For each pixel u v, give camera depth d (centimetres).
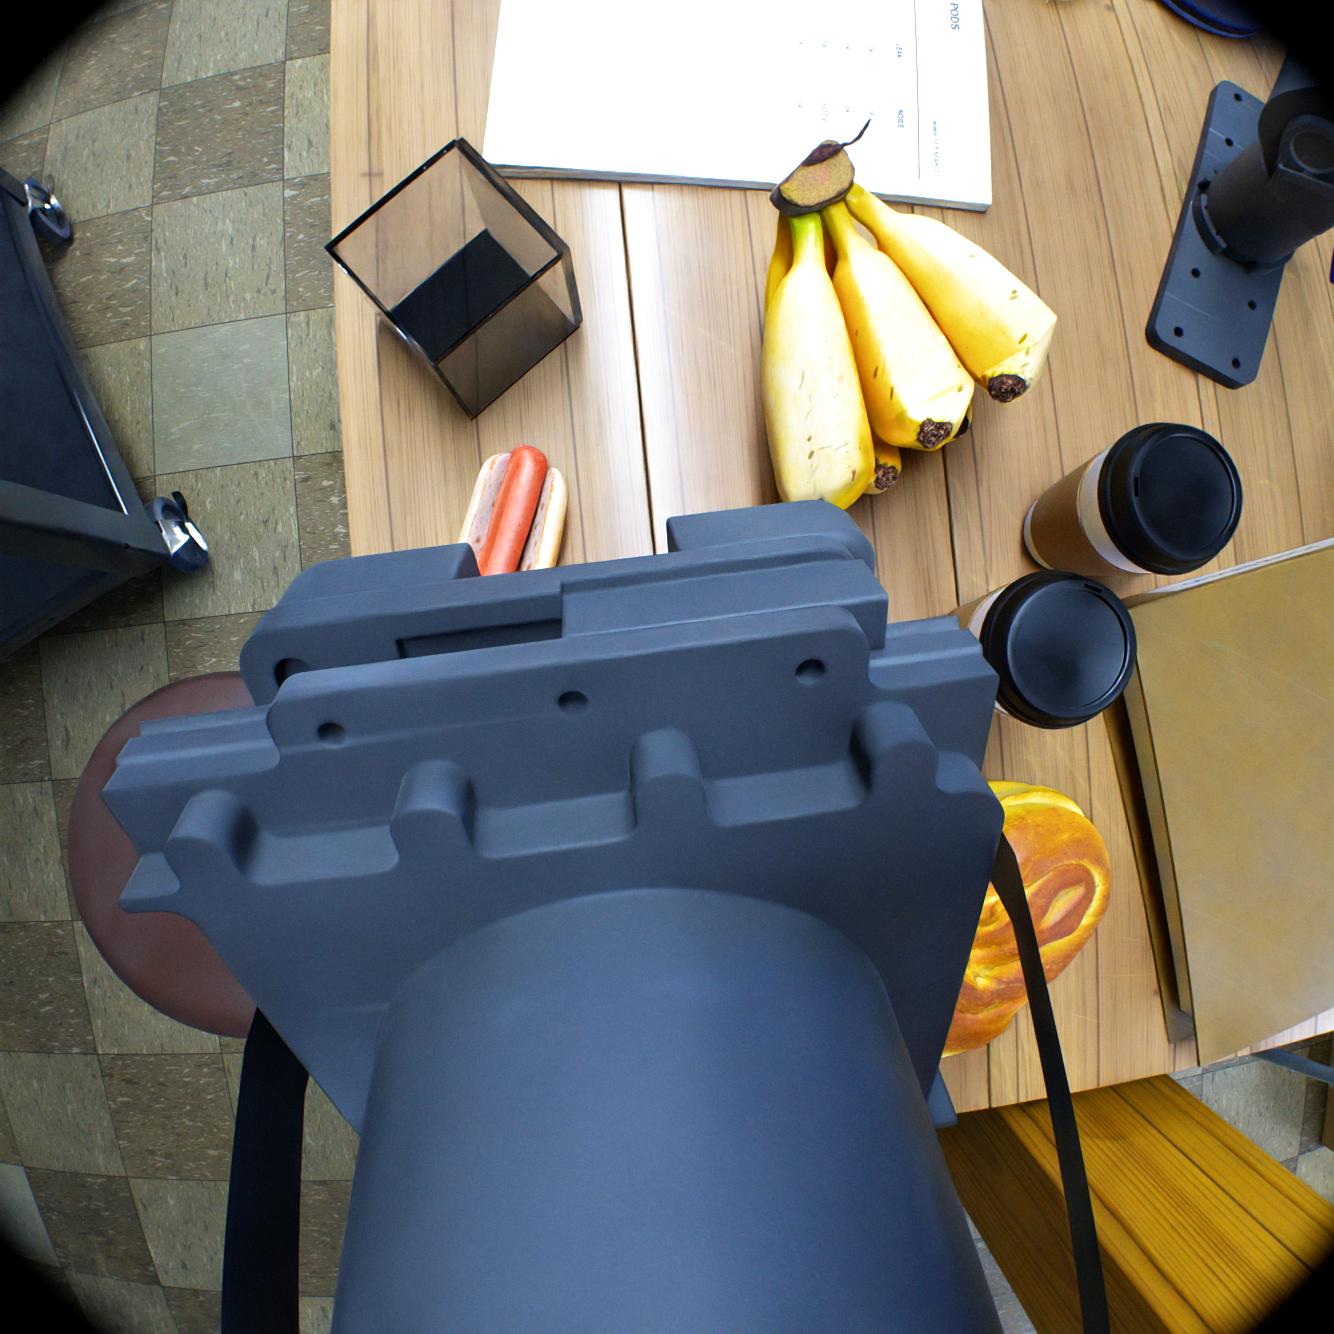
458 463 39.7
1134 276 40.6
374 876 6.4
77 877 63.2
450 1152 5.3
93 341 110.8
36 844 111.7
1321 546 37.9
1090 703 30.0
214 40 110.5
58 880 111.9
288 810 6.6
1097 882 36.7
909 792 6.5
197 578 111.9
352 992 7.3
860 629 6.2
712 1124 5.2
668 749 6.3
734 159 39.0
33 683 111.3
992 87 40.2
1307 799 37.4
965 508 40.5
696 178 39.1
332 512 112.4
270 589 112.3
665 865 6.7
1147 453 29.6
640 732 6.5
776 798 6.7
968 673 6.6
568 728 6.4
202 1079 113.0
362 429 39.5
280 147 111.2
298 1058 7.9
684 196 39.8
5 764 111.4
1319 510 41.1
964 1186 50.9
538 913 6.8
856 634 6.2
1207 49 40.6
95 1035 112.4
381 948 7.0
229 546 112.0
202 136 110.8
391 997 7.4
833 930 7.4
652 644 6.1
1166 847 39.0
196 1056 112.9
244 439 111.8
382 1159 5.8
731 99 39.0
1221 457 30.0
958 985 8.4
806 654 6.2
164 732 7.0
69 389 91.3
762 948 6.6
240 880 6.3
